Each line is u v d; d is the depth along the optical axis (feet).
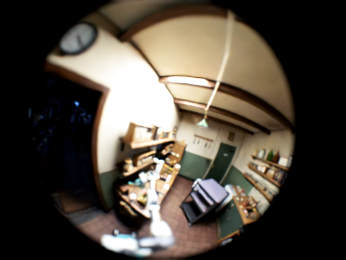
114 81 1.535
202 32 0.578
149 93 3.025
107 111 1.674
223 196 1.953
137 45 1.406
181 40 1.033
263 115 1.420
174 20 0.458
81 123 6.484
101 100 1.389
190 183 7.398
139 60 1.879
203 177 7.350
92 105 15.176
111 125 1.908
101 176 1.679
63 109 5.281
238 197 1.604
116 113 1.965
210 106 4.326
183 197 4.877
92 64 0.791
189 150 8.857
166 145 6.116
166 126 5.878
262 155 1.706
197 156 8.291
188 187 6.554
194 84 2.517
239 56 0.588
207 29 0.440
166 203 3.973
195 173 7.971
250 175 2.126
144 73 2.348
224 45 0.610
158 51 1.641
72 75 0.493
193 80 2.462
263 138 2.204
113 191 2.193
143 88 2.618
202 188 3.063
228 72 1.334
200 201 2.767
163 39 1.119
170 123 6.521
